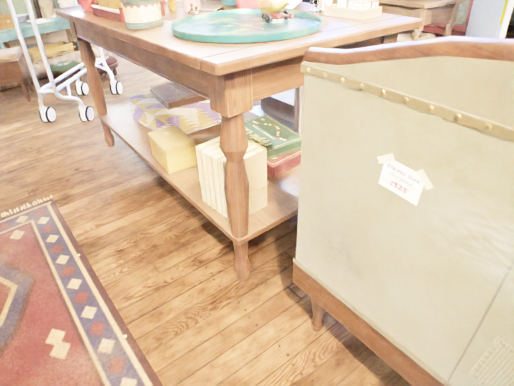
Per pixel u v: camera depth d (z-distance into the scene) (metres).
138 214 1.598
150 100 1.843
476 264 0.530
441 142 0.505
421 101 0.505
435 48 0.468
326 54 0.624
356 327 0.847
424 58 0.480
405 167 0.569
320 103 0.667
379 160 0.605
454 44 0.448
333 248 0.799
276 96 1.994
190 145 1.459
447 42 0.456
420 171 0.549
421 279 0.628
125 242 1.451
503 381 0.559
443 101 0.482
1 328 1.127
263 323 1.122
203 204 1.300
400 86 0.526
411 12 2.446
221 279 1.275
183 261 1.353
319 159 0.728
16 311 1.181
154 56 1.108
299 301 1.184
